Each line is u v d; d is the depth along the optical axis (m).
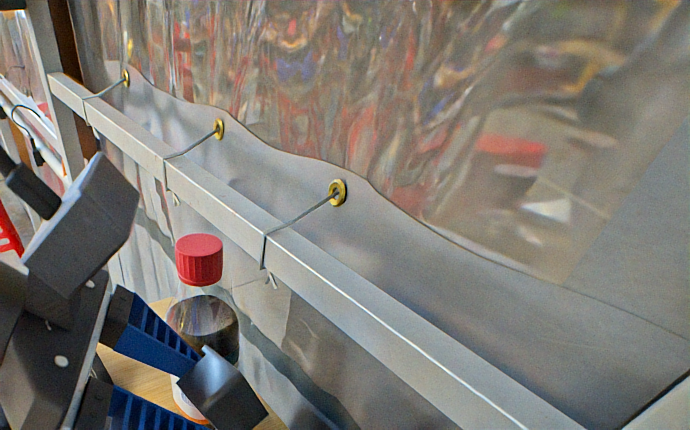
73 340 0.193
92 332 0.206
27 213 2.709
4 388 0.185
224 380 0.222
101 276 0.233
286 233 0.358
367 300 0.292
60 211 0.143
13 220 2.623
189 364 0.259
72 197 0.140
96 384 0.197
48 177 1.589
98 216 0.144
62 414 0.171
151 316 0.261
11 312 0.181
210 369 0.232
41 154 1.132
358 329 0.299
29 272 0.168
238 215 0.382
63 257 0.155
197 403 0.222
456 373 0.243
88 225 0.146
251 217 0.378
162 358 0.255
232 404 0.228
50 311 0.185
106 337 0.242
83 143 3.608
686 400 0.149
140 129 0.548
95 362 0.435
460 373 0.243
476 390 0.235
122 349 0.249
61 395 0.172
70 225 0.146
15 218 2.642
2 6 0.676
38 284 0.173
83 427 0.179
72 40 4.793
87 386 0.196
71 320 0.191
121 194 0.160
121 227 0.148
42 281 0.171
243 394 0.228
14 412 0.181
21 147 3.530
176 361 0.257
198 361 0.262
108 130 0.596
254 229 0.366
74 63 5.039
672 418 0.155
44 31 0.730
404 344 0.267
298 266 0.332
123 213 0.154
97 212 0.143
